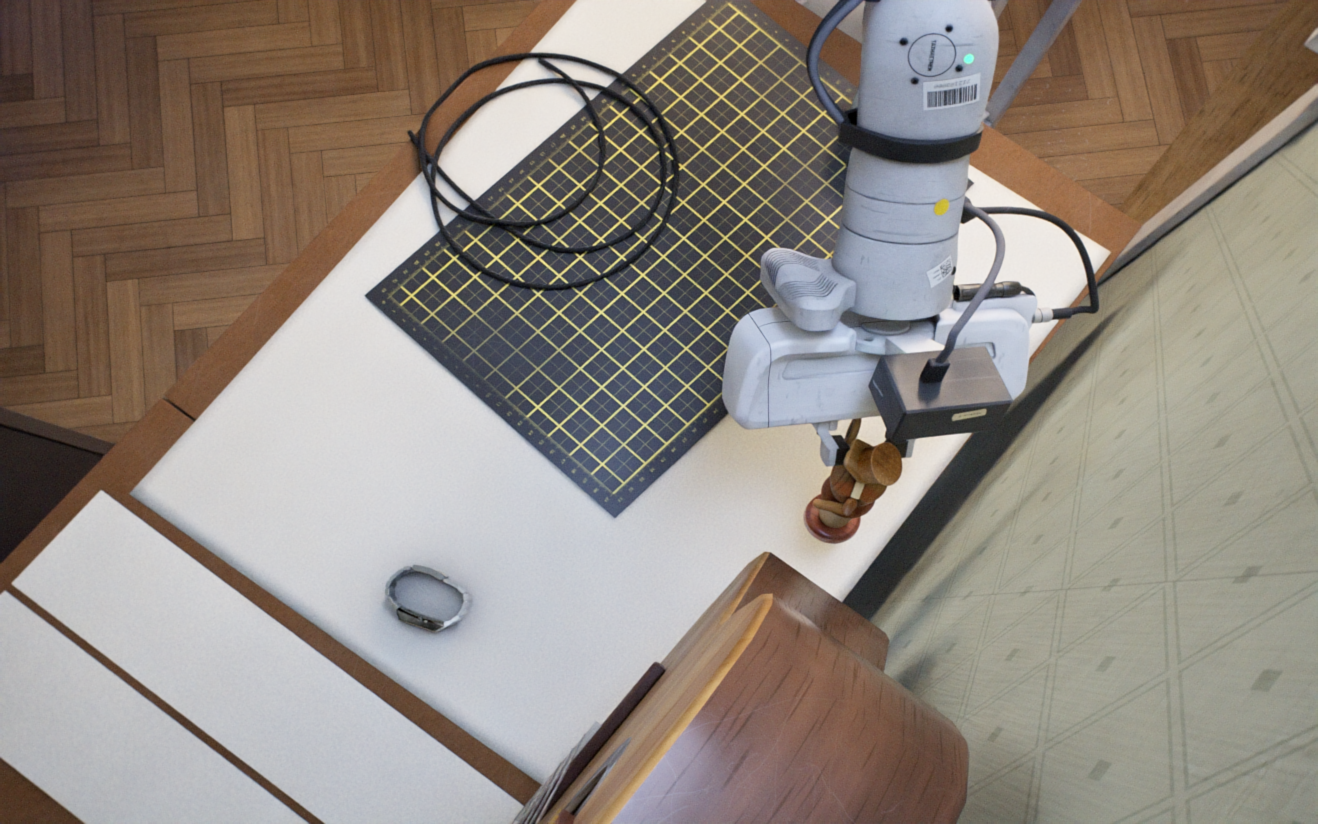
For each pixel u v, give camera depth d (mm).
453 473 965
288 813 912
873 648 629
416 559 952
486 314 989
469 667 937
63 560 947
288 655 935
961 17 576
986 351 670
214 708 927
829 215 1010
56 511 956
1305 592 346
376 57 1896
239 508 958
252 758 920
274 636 938
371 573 949
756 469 970
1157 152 1885
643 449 969
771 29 1042
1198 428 568
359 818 913
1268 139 955
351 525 956
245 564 949
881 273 675
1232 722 327
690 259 1001
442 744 925
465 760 923
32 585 943
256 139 1867
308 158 1862
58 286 1817
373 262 999
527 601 947
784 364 713
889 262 671
